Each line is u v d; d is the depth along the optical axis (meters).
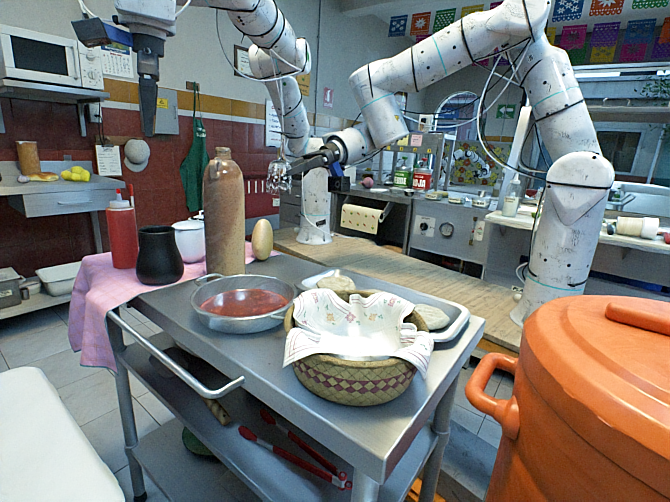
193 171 3.011
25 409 0.535
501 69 5.657
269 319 0.576
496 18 0.743
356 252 1.330
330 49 4.135
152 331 2.077
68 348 1.852
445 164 4.951
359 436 0.384
